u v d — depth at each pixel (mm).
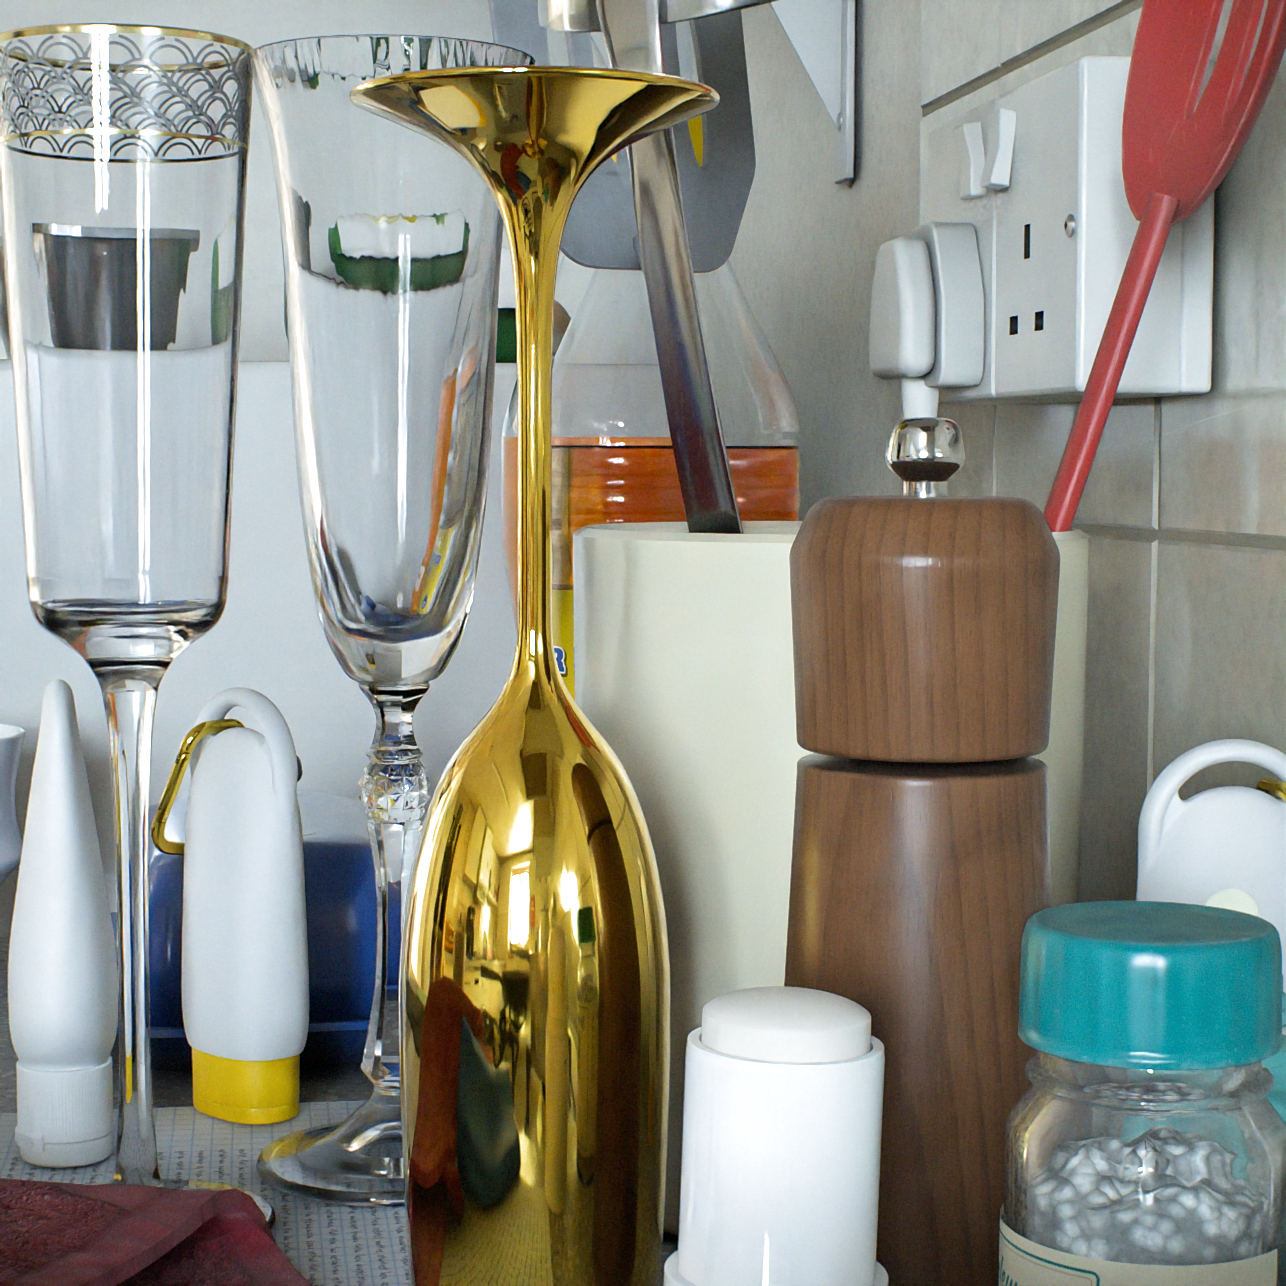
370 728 952
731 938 522
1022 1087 422
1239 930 361
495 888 446
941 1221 416
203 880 629
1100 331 625
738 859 520
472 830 450
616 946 450
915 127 937
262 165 1462
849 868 420
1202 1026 348
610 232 636
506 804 449
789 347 1161
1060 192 637
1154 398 676
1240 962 350
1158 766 675
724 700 519
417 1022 456
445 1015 450
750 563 514
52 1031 575
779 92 1178
